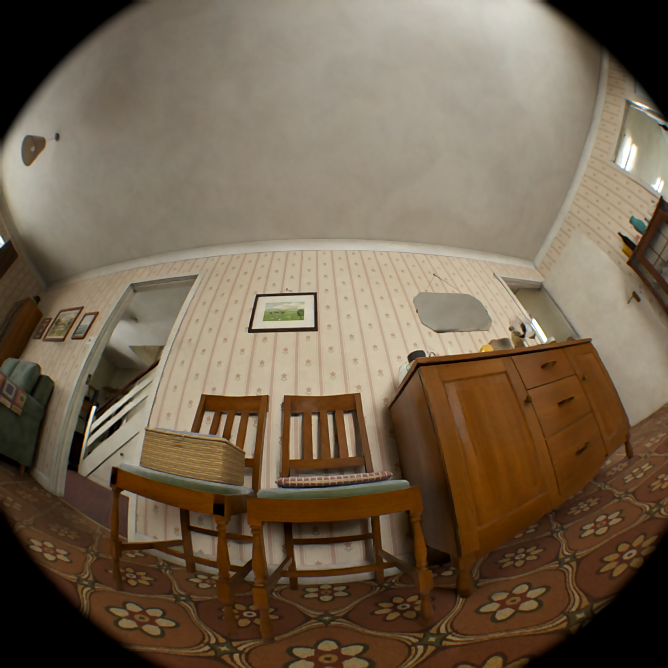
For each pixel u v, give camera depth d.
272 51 0.728
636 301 0.852
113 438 1.913
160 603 0.171
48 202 0.848
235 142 1.243
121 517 0.764
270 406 1.085
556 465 0.486
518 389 0.700
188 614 0.179
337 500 0.442
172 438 0.537
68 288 1.606
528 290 2.502
